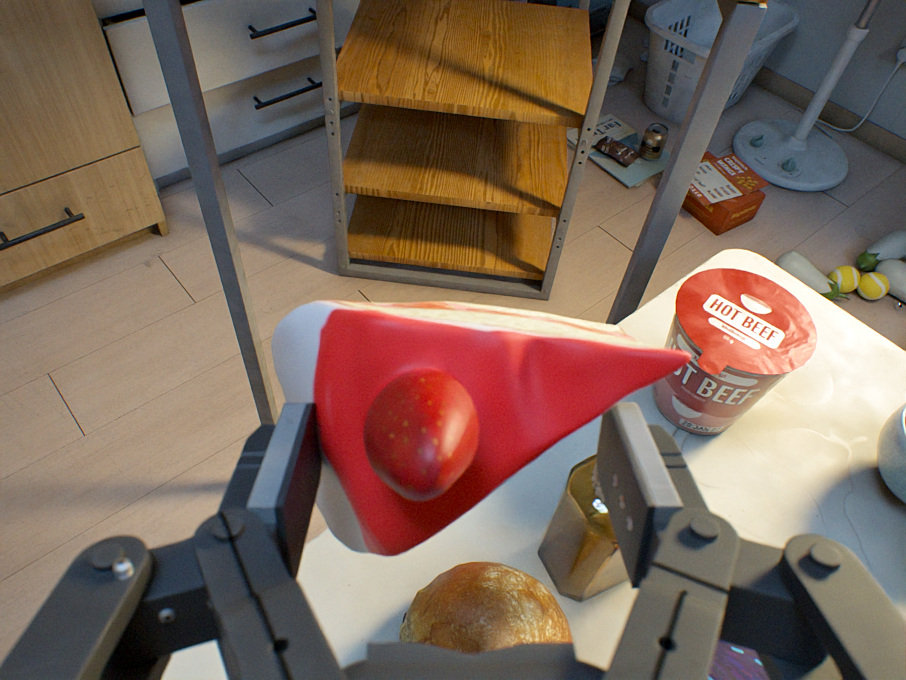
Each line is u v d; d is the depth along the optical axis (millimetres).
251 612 99
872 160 2056
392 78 1295
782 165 1936
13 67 1197
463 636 385
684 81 1987
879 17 1935
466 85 1297
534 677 97
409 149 1521
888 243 1722
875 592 109
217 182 722
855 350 616
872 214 1893
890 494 526
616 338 173
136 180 1490
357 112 2036
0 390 1357
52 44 1214
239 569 112
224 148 1766
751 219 1840
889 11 1910
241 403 1375
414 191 1431
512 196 1443
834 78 1816
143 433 1318
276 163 1860
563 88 1313
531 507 499
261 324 1505
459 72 1324
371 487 155
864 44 1996
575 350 149
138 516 1214
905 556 495
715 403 503
